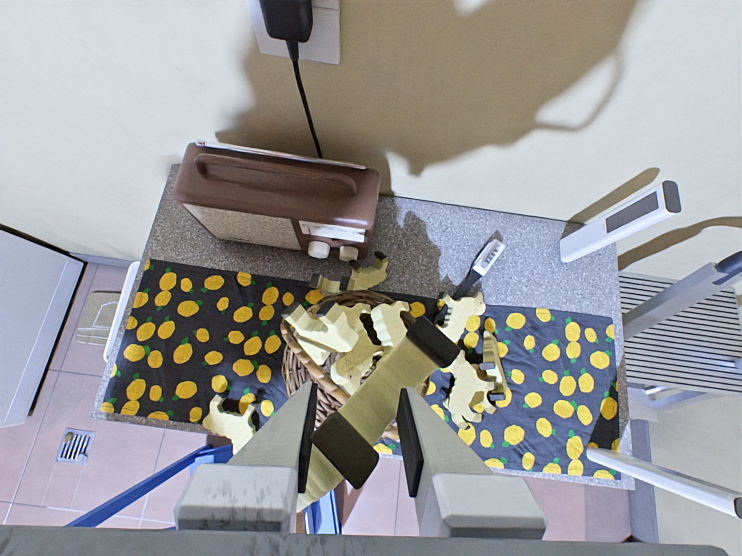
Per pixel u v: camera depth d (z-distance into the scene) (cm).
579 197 47.2
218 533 5.3
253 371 44.9
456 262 50.7
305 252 49.7
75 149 52.7
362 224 37.2
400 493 118.6
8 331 105.1
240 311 46.8
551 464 43.9
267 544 5.1
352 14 26.8
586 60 27.9
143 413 42.8
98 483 114.3
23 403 113.3
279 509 6.2
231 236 46.1
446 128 37.6
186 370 44.4
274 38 25.9
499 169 43.5
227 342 45.6
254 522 6.1
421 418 9.4
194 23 29.3
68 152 53.9
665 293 47.6
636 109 31.9
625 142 36.1
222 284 47.7
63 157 55.7
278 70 33.0
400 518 116.6
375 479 119.4
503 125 36.1
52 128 47.9
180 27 29.9
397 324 31.7
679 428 108.9
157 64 34.3
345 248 43.7
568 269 51.4
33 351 114.3
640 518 116.6
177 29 30.1
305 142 43.4
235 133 43.5
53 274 117.8
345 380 27.8
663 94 30.0
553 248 52.2
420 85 32.5
